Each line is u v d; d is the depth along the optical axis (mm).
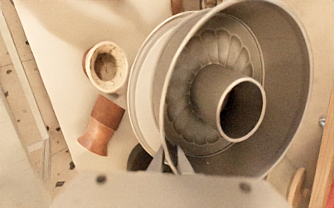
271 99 238
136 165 553
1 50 985
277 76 224
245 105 213
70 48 436
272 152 217
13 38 1007
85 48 458
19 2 364
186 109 242
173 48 173
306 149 595
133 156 581
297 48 181
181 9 602
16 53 927
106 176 88
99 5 459
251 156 235
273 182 743
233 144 269
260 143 237
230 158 251
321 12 465
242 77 167
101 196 75
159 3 567
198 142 261
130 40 530
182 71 226
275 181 733
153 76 216
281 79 219
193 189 82
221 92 169
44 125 1067
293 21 162
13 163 533
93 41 466
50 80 423
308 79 185
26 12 374
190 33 140
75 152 491
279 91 225
